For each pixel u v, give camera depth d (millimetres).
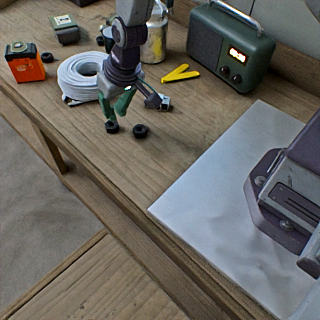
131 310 474
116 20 430
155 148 677
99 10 1055
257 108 740
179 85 815
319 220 430
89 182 1427
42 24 989
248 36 693
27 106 752
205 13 756
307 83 795
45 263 1361
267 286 483
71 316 467
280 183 441
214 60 789
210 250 518
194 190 591
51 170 1674
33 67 770
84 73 829
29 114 752
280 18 765
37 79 803
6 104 1739
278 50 800
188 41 838
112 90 520
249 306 481
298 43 769
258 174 564
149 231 566
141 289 493
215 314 1093
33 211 1518
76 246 1412
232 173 618
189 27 805
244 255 514
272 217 510
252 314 475
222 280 505
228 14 754
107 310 473
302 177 403
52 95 778
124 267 514
